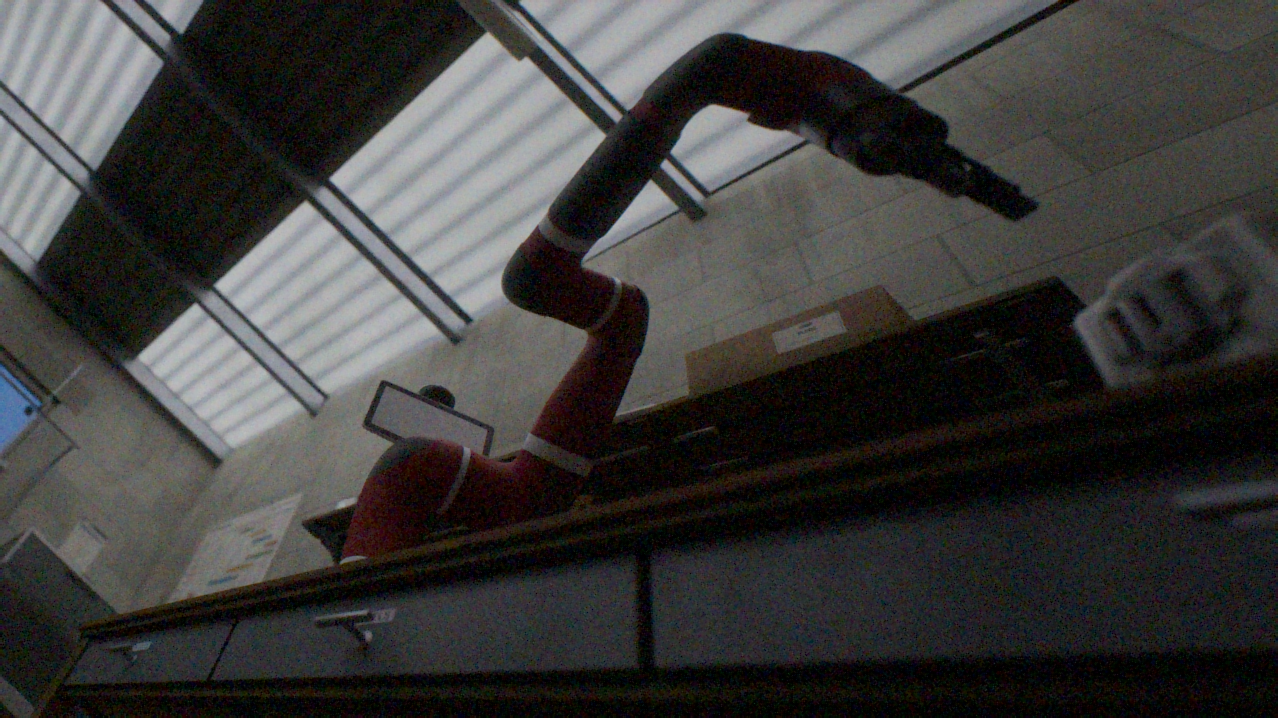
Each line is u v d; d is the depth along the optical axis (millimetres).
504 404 2215
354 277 3259
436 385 1398
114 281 4179
